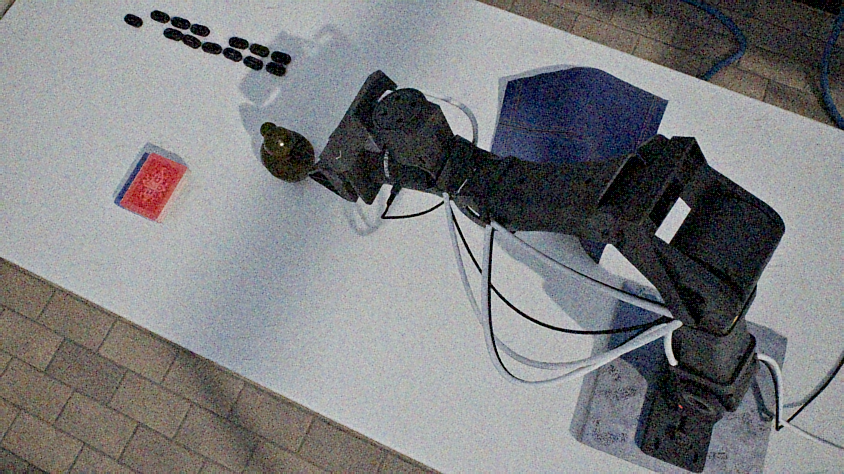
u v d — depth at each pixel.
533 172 0.550
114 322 1.550
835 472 0.717
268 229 0.837
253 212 0.846
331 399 0.761
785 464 0.722
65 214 0.853
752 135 0.863
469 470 0.730
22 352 1.531
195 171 0.869
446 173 0.622
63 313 1.562
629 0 1.828
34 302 1.573
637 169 0.456
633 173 0.456
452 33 0.933
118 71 0.927
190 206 0.851
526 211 0.525
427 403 0.756
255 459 1.434
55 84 0.923
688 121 0.873
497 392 0.758
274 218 0.842
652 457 0.716
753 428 0.723
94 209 0.854
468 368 0.769
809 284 0.791
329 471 1.421
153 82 0.919
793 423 0.736
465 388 0.761
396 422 0.750
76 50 0.942
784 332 0.772
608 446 0.721
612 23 1.803
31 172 0.876
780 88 1.717
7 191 0.867
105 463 1.440
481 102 0.892
